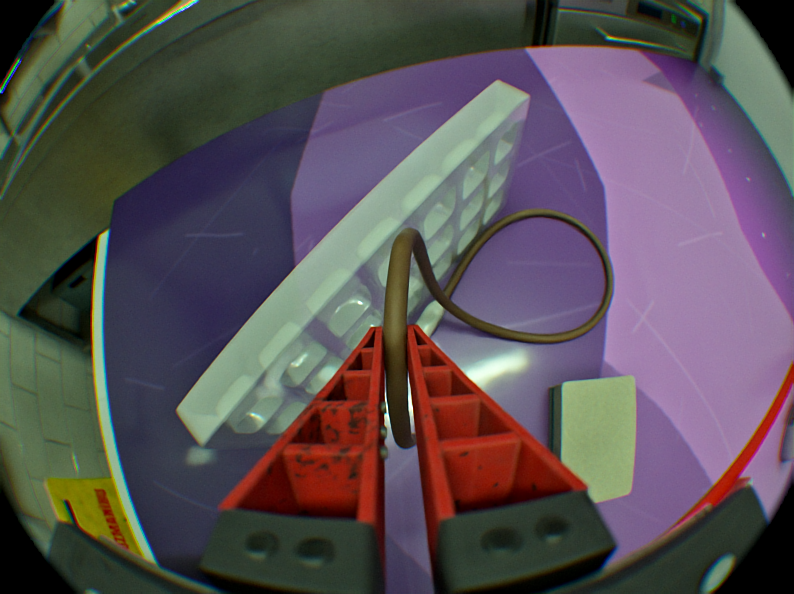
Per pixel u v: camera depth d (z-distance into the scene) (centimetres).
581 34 47.7
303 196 34.8
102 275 35.6
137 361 30.1
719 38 28.4
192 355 29.8
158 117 40.5
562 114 36.0
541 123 35.6
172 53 32.3
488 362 27.0
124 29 49.1
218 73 39.4
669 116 35.5
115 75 28.9
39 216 38.3
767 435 17.1
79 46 43.8
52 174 34.3
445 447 5.3
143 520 23.3
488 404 6.5
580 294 28.1
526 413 25.2
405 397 11.5
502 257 30.1
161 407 28.1
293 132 38.7
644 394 24.1
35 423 50.1
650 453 22.0
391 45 45.7
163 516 23.7
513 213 30.8
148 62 31.2
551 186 32.3
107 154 40.1
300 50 41.6
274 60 41.5
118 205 39.5
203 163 39.1
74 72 45.8
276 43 39.0
